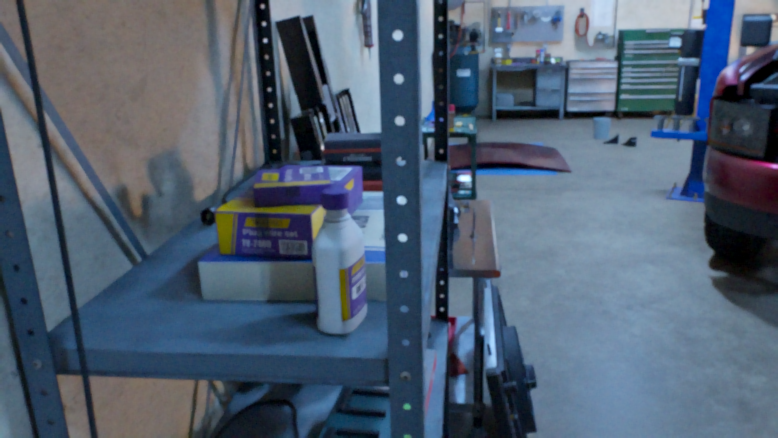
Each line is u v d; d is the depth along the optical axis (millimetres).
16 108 749
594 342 3653
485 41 11029
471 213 3005
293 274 823
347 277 717
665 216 5772
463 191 5693
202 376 716
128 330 766
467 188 5766
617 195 6447
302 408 1334
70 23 849
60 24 829
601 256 4897
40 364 728
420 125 619
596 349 3578
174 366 718
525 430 2574
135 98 1017
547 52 10975
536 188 6777
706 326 3797
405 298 657
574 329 3806
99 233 920
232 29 1434
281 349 713
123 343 736
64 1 836
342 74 2696
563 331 3786
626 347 3590
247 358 705
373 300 826
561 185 6863
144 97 1045
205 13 1286
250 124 1557
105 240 935
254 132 1587
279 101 1796
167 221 1129
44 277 801
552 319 3935
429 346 1565
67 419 849
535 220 5764
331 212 716
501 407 2271
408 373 681
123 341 740
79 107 870
